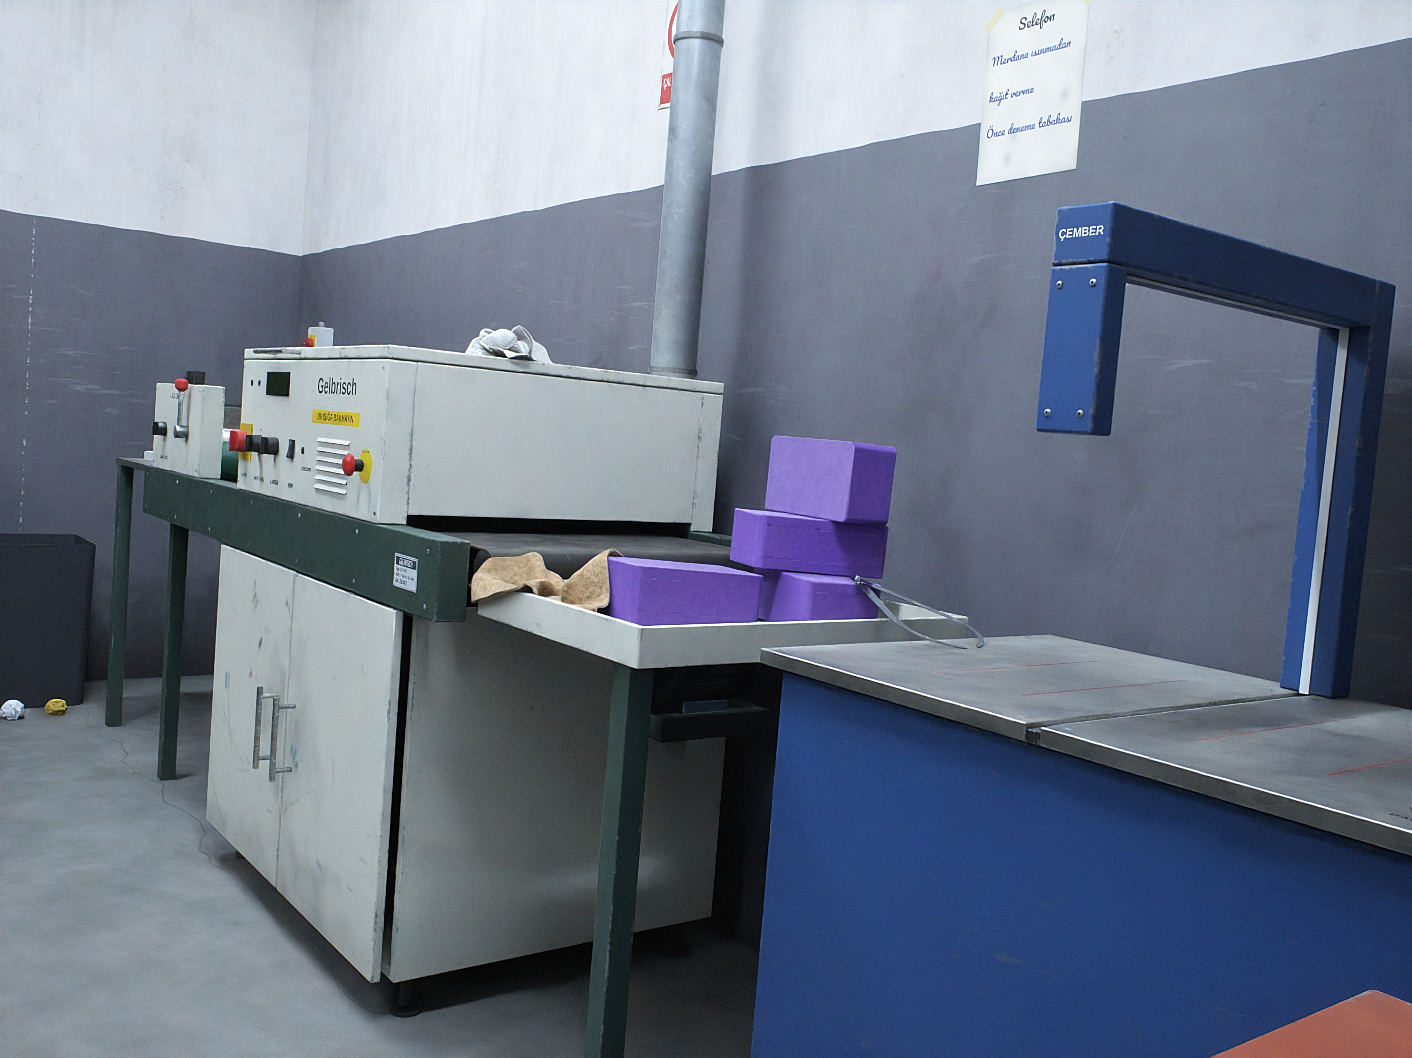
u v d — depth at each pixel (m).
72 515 4.556
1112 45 2.009
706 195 2.677
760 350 2.691
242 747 2.755
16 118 4.326
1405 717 1.510
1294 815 1.075
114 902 2.643
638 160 3.080
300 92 4.892
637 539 2.470
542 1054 2.147
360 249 4.475
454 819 2.233
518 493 2.358
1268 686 1.660
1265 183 1.800
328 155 4.748
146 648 4.755
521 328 2.360
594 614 1.725
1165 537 1.913
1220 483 1.844
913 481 2.329
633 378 2.487
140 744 3.853
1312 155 1.747
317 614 2.416
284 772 2.540
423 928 2.218
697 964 2.566
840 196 2.504
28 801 3.242
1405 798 1.106
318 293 4.796
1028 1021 1.314
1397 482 1.647
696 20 2.629
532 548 2.119
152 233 4.623
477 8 3.791
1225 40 1.855
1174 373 1.908
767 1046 1.643
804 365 2.577
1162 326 1.926
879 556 2.067
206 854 2.965
